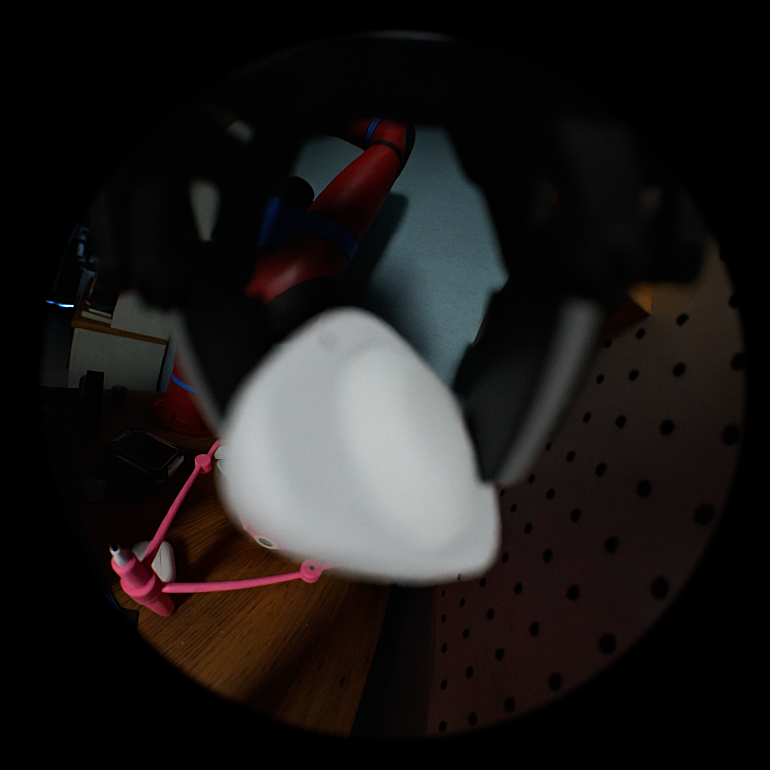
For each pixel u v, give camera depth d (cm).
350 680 7.4
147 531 9.9
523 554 7.8
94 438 11.0
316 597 15.7
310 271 23.6
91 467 8.5
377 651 14.5
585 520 5.6
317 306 27.4
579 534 5.5
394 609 20.7
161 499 14.3
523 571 7.0
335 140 53.2
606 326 8.2
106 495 8.4
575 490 7.1
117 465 11.1
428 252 42.5
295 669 6.9
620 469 5.1
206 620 7.0
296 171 55.1
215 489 22.2
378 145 19.1
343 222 22.6
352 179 20.4
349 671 8.3
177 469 18.4
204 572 11.1
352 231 24.3
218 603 9.2
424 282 42.3
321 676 7.1
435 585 13.5
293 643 9.3
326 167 51.8
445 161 42.8
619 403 6.5
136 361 49.5
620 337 7.4
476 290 40.1
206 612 7.7
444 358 40.8
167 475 15.6
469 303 40.3
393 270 43.8
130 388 49.2
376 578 22.0
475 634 6.1
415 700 5.0
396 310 43.2
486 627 6.0
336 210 21.5
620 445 5.6
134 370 49.5
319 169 52.4
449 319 40.9
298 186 29.2
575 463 8.0
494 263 39.4
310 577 12.5
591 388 9.0
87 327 24.7
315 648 9.7
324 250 23.3
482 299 39.7
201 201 44.8
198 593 8.8
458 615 8.4
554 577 5.1
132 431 15.5
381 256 44.6
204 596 8.9
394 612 20.0
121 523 8.0
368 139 20.6
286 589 14.9
